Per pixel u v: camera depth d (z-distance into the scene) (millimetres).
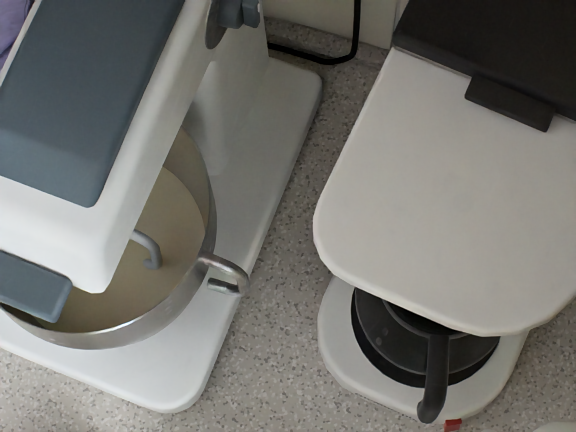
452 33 707
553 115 697
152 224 912
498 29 708
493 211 687
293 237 1004
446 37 706
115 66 703
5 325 941
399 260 677
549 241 680
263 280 990
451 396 912
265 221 973
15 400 954
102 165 687
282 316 978
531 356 963
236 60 883
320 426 944
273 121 1004
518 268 674
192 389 921
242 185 983
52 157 691
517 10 713
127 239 740
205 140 929
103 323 883
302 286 988
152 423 946
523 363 961
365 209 688
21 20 1073
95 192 691
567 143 702
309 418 947
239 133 989
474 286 670
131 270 898
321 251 681
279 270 993
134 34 709
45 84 702
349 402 951
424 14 712
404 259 677
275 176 985
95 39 709
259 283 989
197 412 949
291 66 1024
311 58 1060
